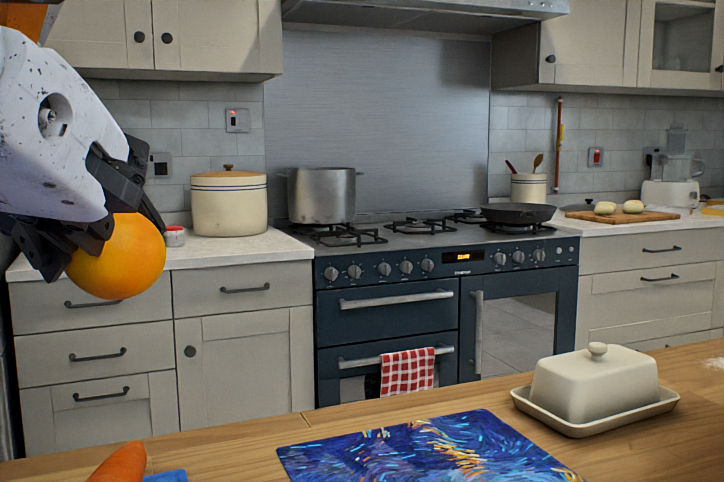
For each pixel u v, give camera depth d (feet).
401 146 8.379
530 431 2.231
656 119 9.990
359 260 6.196
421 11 6.865
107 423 5.584
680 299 8.094
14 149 0.794
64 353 5.337
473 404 2.463
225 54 6.316
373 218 8.215
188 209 7.443
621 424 2.239
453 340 6.745
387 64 8.127
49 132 0.867
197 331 5.744
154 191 7.266
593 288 7.471
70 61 5.799
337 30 7.822
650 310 7.918
